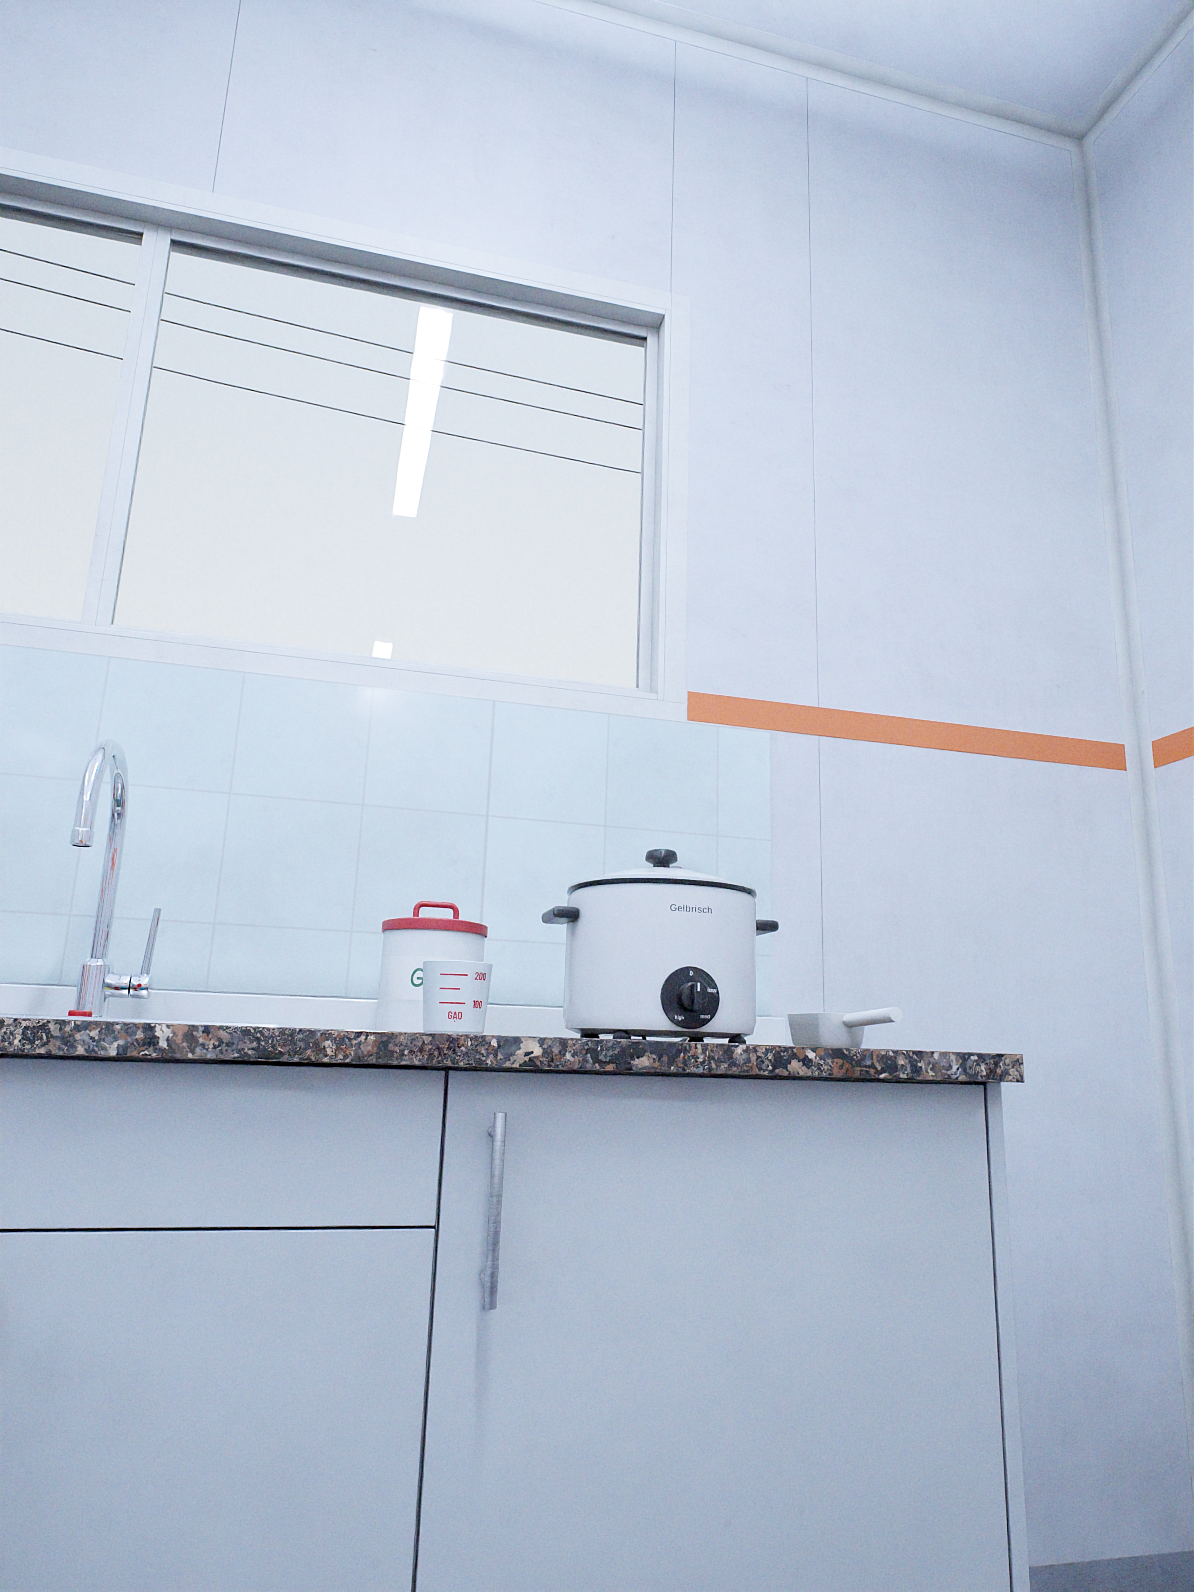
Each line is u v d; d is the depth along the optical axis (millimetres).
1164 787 1997
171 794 1575
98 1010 1357
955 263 2233
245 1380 896
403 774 1673
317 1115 957
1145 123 2216
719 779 1814
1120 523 2176
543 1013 1590
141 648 1614
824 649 1935
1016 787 1975
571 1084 1022
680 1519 960
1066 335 2269
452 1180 974
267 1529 876
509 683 1757
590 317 2012
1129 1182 1851
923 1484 1023
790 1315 1027
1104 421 2238
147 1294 891
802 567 1962
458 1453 925
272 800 1612
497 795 1705
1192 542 1984
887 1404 1032
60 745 1551
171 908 1540
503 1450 935
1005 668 2030
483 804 1696
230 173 1840
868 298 2149
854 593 1979
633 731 1792
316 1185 944
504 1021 1572
